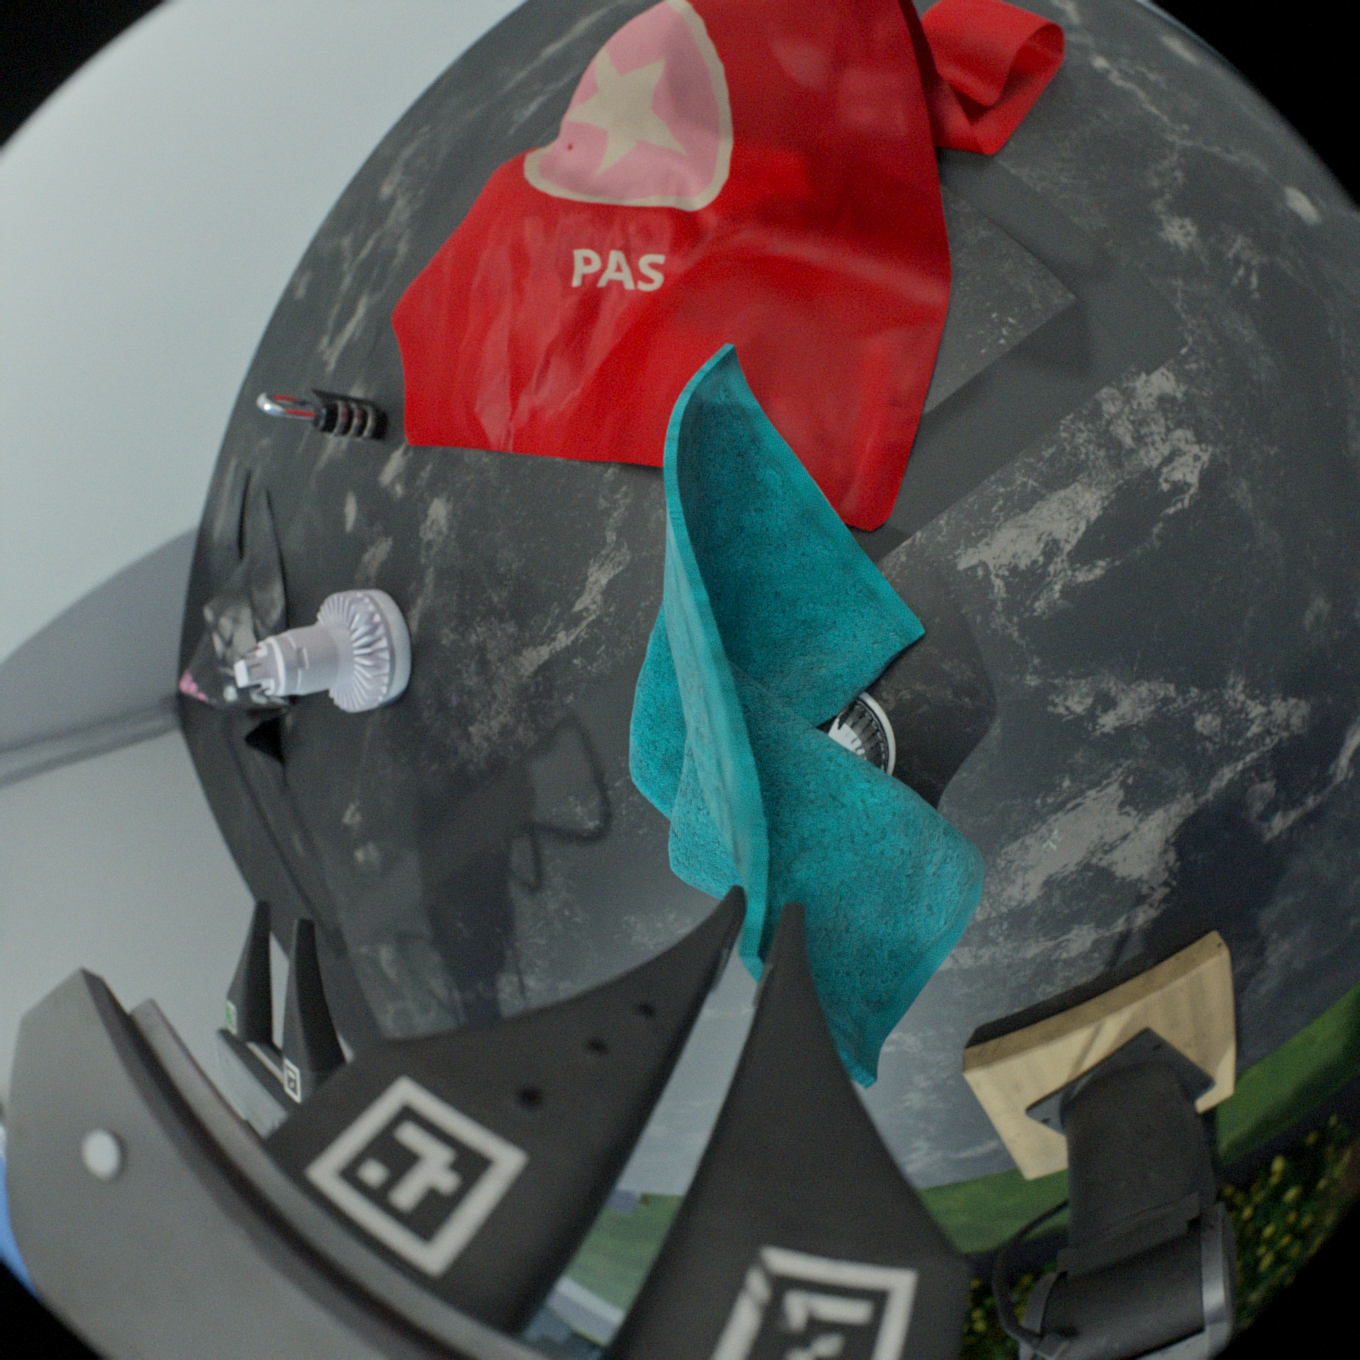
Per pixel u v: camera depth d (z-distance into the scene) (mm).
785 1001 71
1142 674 129
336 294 270
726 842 109
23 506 222
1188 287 75
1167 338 90
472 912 327
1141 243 78
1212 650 112
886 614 162
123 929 464
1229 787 114
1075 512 130
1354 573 62
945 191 111
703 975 76
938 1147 203
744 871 99
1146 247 78
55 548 296
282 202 219
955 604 159
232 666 344
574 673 238
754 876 95
